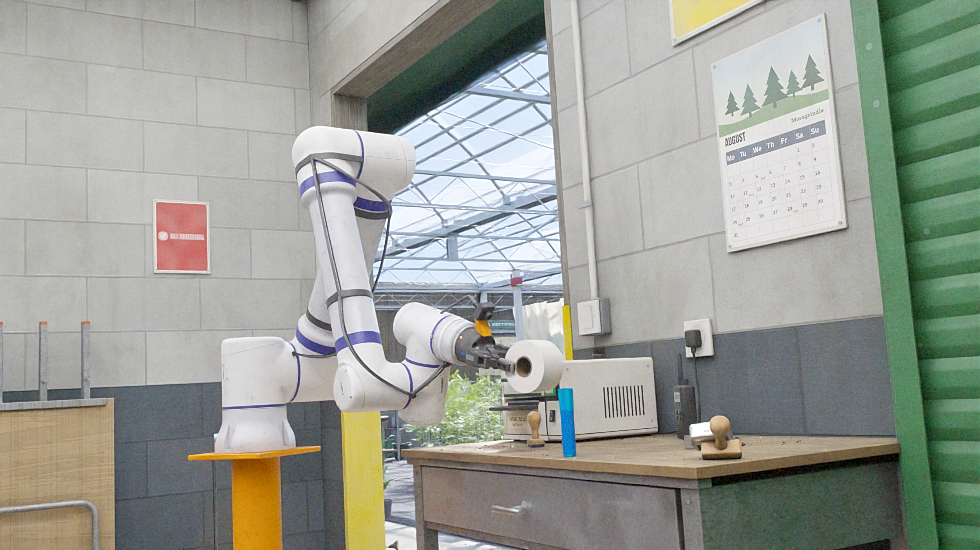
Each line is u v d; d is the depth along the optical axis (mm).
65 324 3720
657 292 2287
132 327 3849
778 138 1956
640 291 2341
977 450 1529
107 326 3800
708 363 2134
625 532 1533
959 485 1558
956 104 1589
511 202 10689
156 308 3908
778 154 1955
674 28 2234
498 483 1873
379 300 18100
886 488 1627
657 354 2283
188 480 3882
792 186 1922
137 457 3792
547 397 2140
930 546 1564
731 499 1438
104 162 3879
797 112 1914
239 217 4143
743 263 2048
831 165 1840
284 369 2358
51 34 3840
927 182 1620
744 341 2042
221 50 4203
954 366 1565
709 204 2140
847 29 1825
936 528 1558
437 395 2006
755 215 2007
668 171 2260
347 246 2034
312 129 2133
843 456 1538
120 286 3847
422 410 2000
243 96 4227
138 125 3971
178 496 3853
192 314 3981
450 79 4403
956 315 1577
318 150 2102
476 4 3268
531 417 2036
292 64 4371
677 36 2225
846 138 1823
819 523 1530
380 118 4886
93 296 3788
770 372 1977
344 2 4049
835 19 1850
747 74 2033
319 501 4157
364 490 3971
